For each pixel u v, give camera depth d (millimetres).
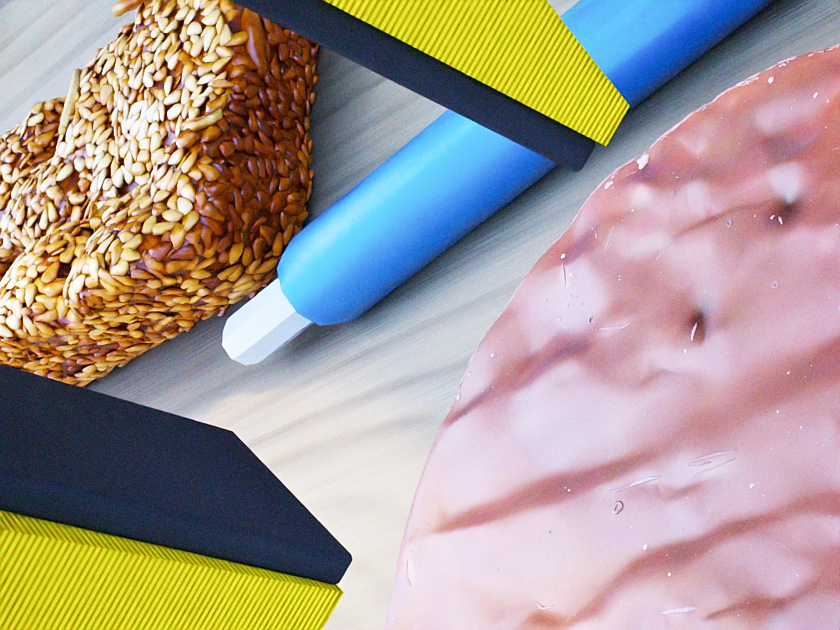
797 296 145
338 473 202
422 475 177
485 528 164
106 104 254
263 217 221
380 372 203
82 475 91
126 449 98
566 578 154
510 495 165
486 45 89
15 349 239
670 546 146
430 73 89
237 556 97
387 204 194
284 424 215
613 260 164
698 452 146
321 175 230
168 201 217
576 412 161
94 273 217
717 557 140
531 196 193
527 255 190
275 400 219
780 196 151
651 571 145
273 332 212
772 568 136
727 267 152
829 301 142
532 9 89
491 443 169
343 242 199
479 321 192
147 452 99
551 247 175
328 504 201
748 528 139
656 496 149
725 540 140
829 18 167
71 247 234
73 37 318
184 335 243
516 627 156
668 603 142
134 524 92
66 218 252
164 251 213
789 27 171
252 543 97
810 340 143
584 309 166
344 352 210
